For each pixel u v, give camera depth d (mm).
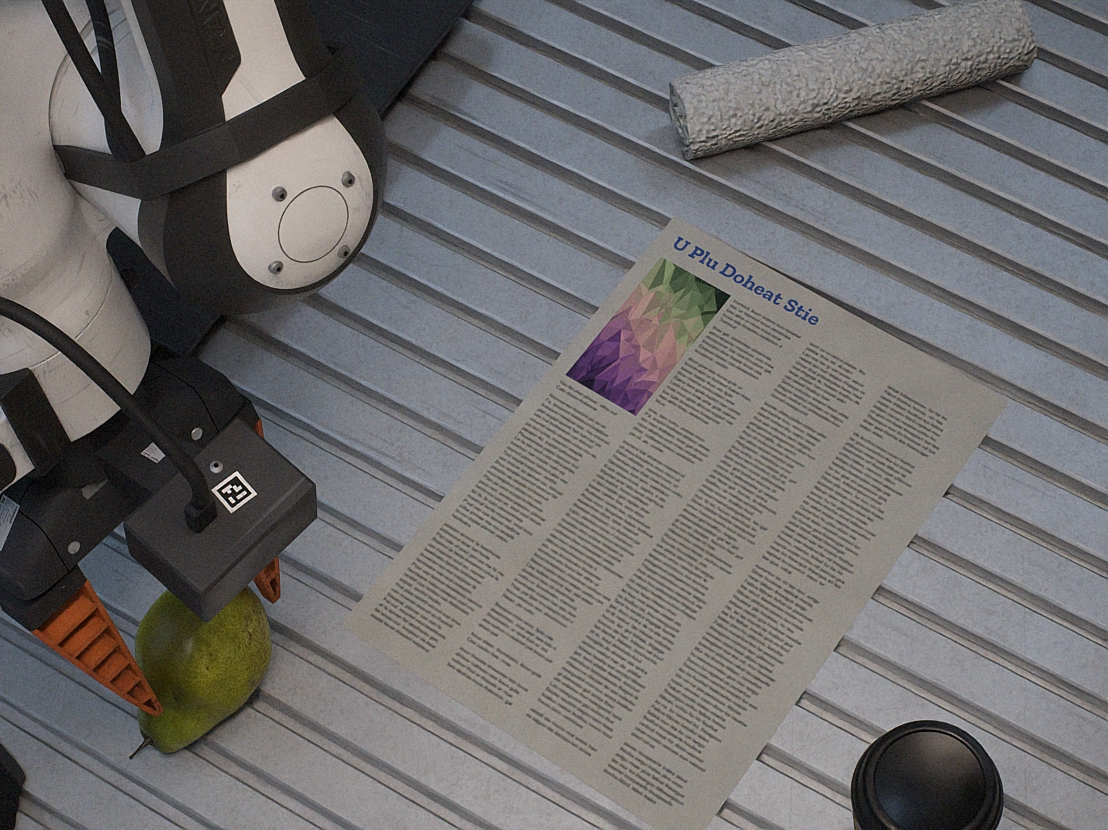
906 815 1083
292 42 902
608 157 1400
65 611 1117
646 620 1253
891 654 1237
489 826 1204
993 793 1084
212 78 887
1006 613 1245
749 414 1311
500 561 1274
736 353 1330
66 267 988
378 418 1321
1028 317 1333
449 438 1327
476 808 1207
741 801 1202
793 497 1284
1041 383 1311
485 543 1280
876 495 1282
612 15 1452
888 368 1321
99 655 1136
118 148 906
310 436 1331
